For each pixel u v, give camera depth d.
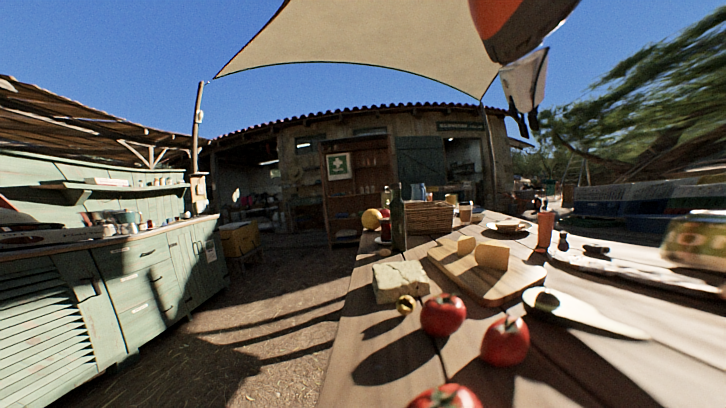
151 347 1.019
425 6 1.092
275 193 11.124
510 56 0.264
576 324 0.168
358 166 3.421
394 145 5.388
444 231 0.824
